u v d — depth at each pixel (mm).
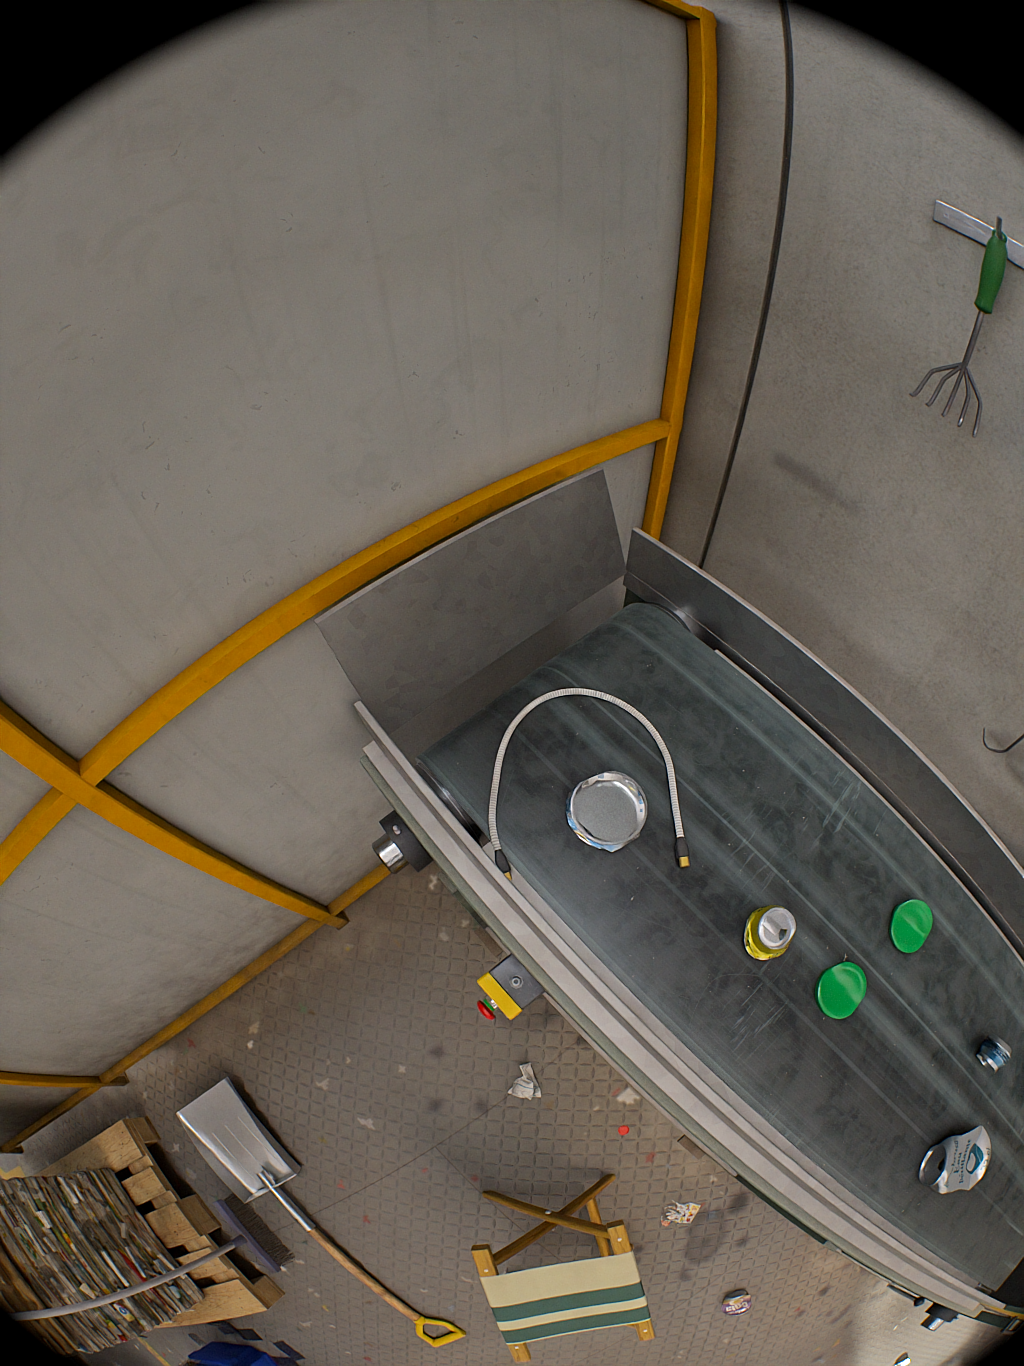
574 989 444
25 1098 631
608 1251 768
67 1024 682
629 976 450
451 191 287
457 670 616
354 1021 1220
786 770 556
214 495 410
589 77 171
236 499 433
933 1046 360
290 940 1206
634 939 469
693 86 184
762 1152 307
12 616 297
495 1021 1226
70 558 323
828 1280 602
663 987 442
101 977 711
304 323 336
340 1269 761
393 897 1413
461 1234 872
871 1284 520
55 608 338
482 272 399
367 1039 1194
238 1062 1124
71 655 383
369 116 161
